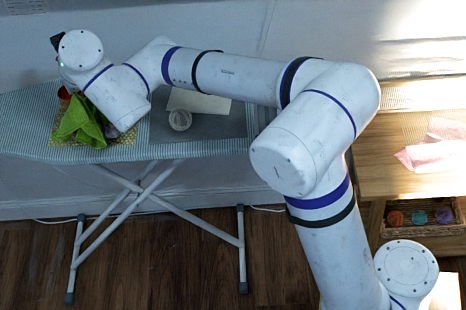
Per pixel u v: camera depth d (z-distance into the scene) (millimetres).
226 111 1898
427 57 2145
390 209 2456
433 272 1456
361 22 2014
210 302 2484
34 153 1853
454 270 2515
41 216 2785
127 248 2669
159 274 2579
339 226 1139
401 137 2023
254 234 2678
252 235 2676
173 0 1918
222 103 1922
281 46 2080
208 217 2748
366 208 2473
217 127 1865
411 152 1971
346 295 1259
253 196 2728
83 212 2773
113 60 2100
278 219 2721
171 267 2597
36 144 1876
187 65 1386
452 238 2363
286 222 2709
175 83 1440
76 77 1422
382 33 2054
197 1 1925
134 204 2238
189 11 1953
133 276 2579
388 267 1471
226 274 2561
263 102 1261
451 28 2048
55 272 2612
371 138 2027
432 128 2035
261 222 2716
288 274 2545
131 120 1427
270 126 1055
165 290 2530
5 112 1971
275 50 2093
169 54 1437
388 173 1932
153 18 1969
